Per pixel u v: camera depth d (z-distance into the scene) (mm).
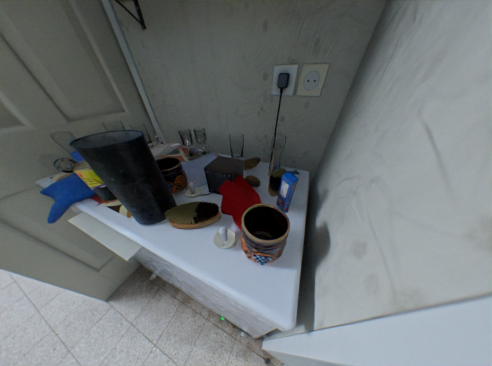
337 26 361
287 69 444
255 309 209
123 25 583
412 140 122
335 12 349
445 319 69
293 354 257
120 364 676
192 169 541
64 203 366
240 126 639
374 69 263
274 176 429
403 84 159
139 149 236
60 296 891
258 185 424
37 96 479
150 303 867
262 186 457
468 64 93
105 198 378
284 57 438
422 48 144
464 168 79
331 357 147
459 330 63
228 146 735
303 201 398
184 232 310
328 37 378
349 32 359
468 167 77
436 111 107
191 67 572
